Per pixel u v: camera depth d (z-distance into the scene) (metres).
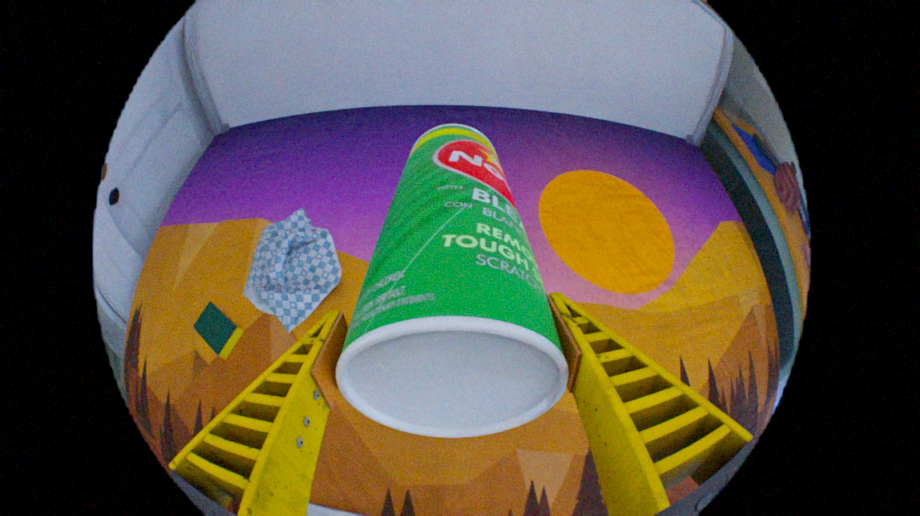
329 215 0.642
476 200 0.110
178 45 0.565
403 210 0.113
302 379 0.067
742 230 0.659
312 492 0.342
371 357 0.075
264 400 0.060
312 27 0.643
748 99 0.851
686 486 0.308
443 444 0.404
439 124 0.834
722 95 1.097
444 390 0.084
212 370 0.436
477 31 0.690
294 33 0.647
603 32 0.642
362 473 0.371
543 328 0.072
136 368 0.387
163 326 0.468
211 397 0.406
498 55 0.751
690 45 0.577
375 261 0.097
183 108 0.795
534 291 0.083
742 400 0.384
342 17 0.632
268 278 0.550
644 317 0.517
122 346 0.695
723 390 0.411
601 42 0.671
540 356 0.075
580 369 0.071
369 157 0.750
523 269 0.088
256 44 0.645
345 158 0.750
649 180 0.740
